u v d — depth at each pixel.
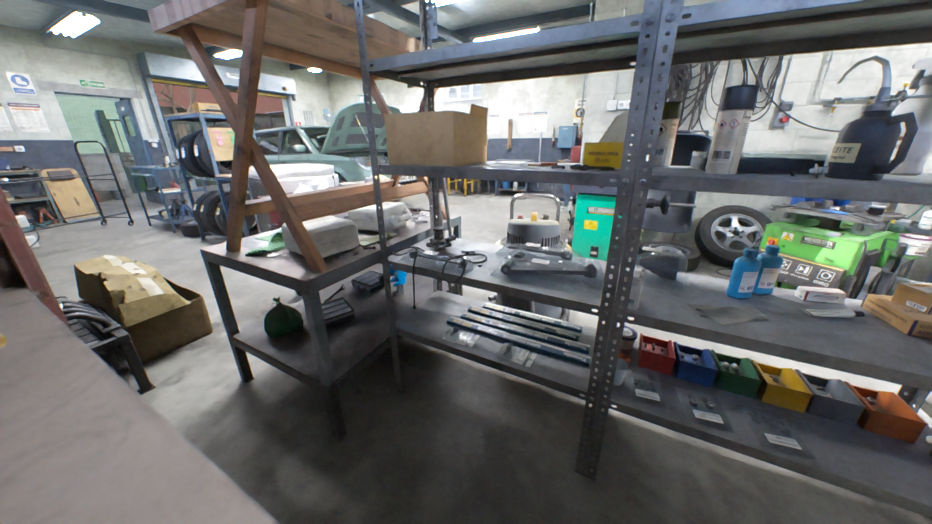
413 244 1.487
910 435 0.801
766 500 1.007
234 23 1.089
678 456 1.157
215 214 3.414
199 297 1.845
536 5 4.566
